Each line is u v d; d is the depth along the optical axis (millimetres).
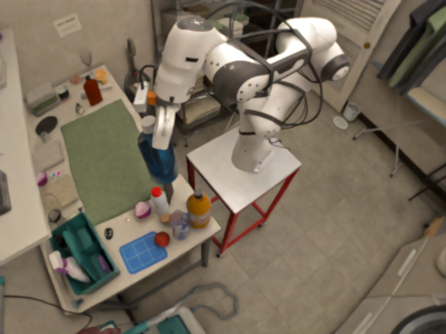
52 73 1423
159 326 1187
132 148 1211
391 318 1127
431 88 1820
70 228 897
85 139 1232
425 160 2165
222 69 445
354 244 1874
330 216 2020
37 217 479
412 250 1517
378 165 2367
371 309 1346
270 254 1827
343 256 1815
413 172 2345
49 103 1323
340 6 2014
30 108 1373
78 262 731
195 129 2490
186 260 1776
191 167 1247
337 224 1979
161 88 491
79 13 1245
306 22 519
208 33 406
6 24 1056
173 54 428
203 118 2287
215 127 2518
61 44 1319
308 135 2532
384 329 1093
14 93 724
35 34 1169
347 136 2570
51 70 1402
